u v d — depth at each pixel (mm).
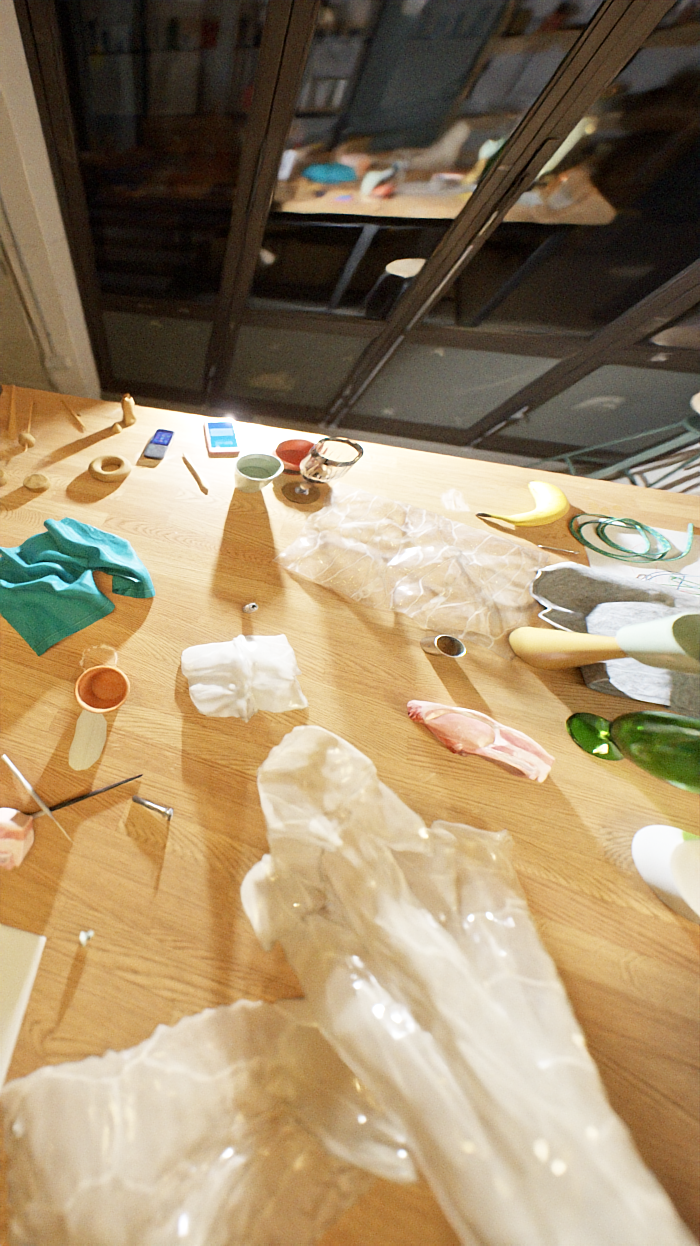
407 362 1364
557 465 1581
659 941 317
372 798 349
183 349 1604
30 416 761
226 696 413
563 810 371
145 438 731
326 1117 257
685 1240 179
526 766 374
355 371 1448
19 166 1009
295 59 777
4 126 935
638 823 363
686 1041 286
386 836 325
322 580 532
